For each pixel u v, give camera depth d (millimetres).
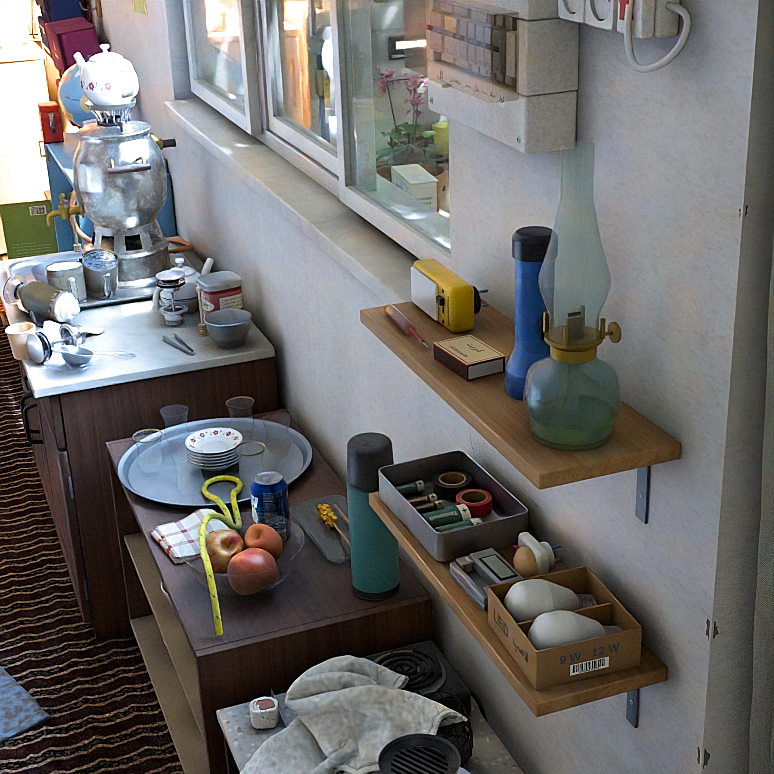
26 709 2630
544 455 1286
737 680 1352
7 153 5211
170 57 3331
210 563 2002
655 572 1400
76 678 2732
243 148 2846
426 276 1636
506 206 1591
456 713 1715
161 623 2393
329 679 1823
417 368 1519
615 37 1285
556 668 1375
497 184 1604
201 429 2651
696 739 1379
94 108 2996
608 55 1304
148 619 2772
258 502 2178
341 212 2355
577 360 1270
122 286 3106
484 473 1749
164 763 2475
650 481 1375
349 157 2286
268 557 2049
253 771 1789
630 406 1387
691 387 1267
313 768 1792
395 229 2097
